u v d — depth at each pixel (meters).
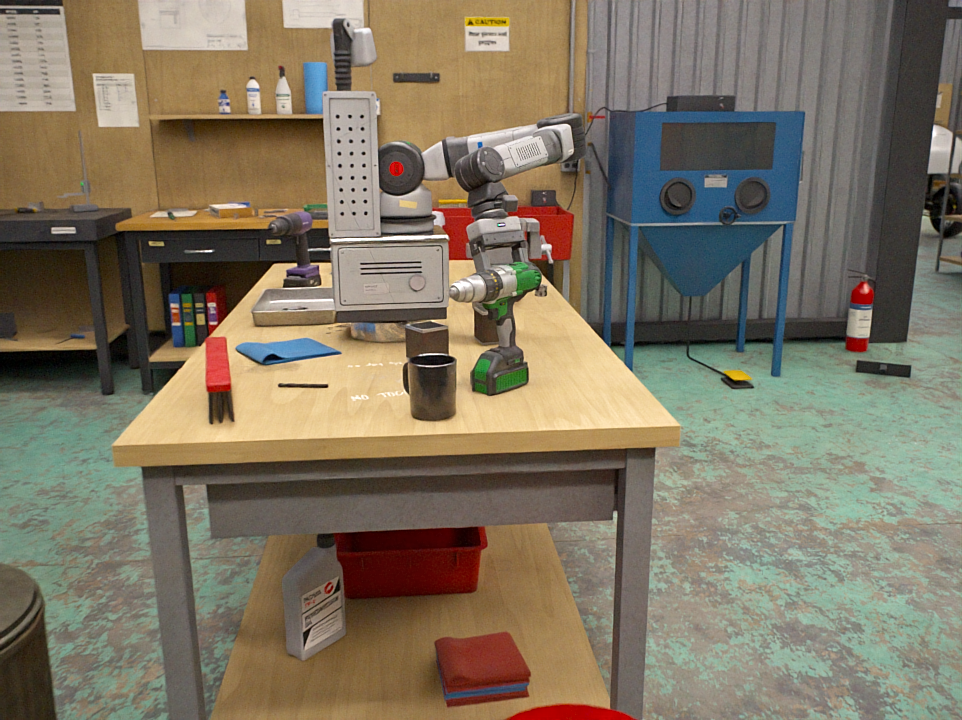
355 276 1.908
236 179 4.987
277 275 2.851
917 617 2.520
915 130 5.271
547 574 2.367
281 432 1.410
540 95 5.020
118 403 4.470
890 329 5.588
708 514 3.183
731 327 5.504
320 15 4.804
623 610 1.547
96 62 4.763
